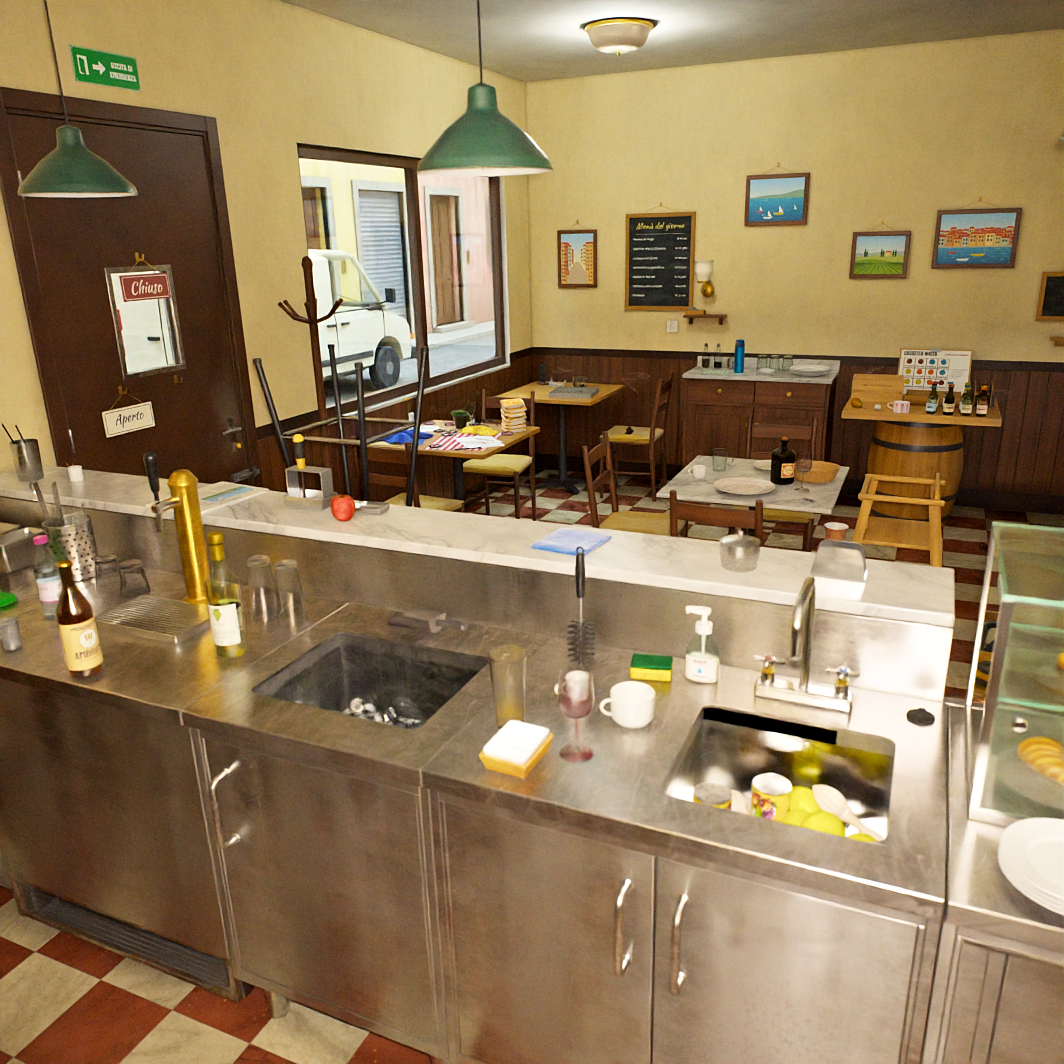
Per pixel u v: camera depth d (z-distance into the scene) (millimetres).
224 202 3868
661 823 1484
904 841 1426
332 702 2257
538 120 6452
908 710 1799
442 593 2283
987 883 1331
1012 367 5694
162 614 2367
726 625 1985
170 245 3645
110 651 2163
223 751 1902
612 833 1511
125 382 3515
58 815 2238
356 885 1857
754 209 6025
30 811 2286
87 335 3335
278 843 1920
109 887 2242
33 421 3170
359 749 1722
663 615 2042
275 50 4073
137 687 1984
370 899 1853
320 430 4318
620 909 1521
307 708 1877
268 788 1878
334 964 1969
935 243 5643
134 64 3391
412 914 1814
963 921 1297
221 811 1967
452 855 1715
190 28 3618
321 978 2003
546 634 2190
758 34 5027
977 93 5330
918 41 5329
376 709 2280
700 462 4428
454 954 1800
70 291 3250
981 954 1353
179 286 3711
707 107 5963
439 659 2144
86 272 3302
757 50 5477
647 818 1498
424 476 5715
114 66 3312
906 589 1903
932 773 1601
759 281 6165
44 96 3059
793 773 1826
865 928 1393
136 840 2131
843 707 1803
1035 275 5491
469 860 1701
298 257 4373
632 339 6662
